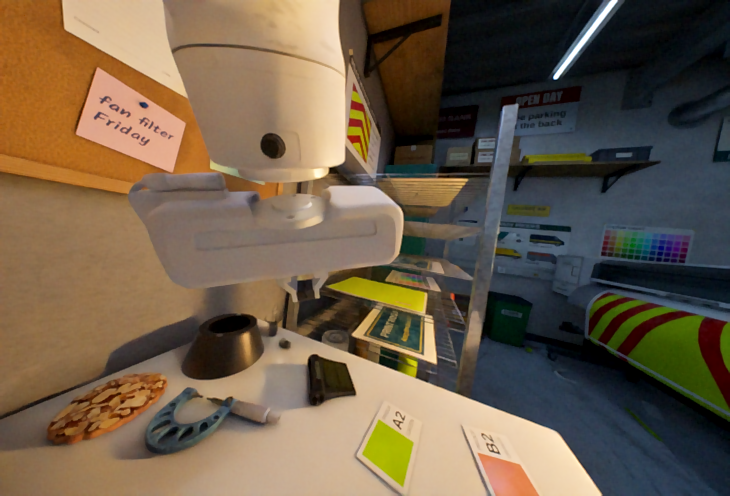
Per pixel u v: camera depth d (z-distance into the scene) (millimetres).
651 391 1835
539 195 2624
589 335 1800
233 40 70
